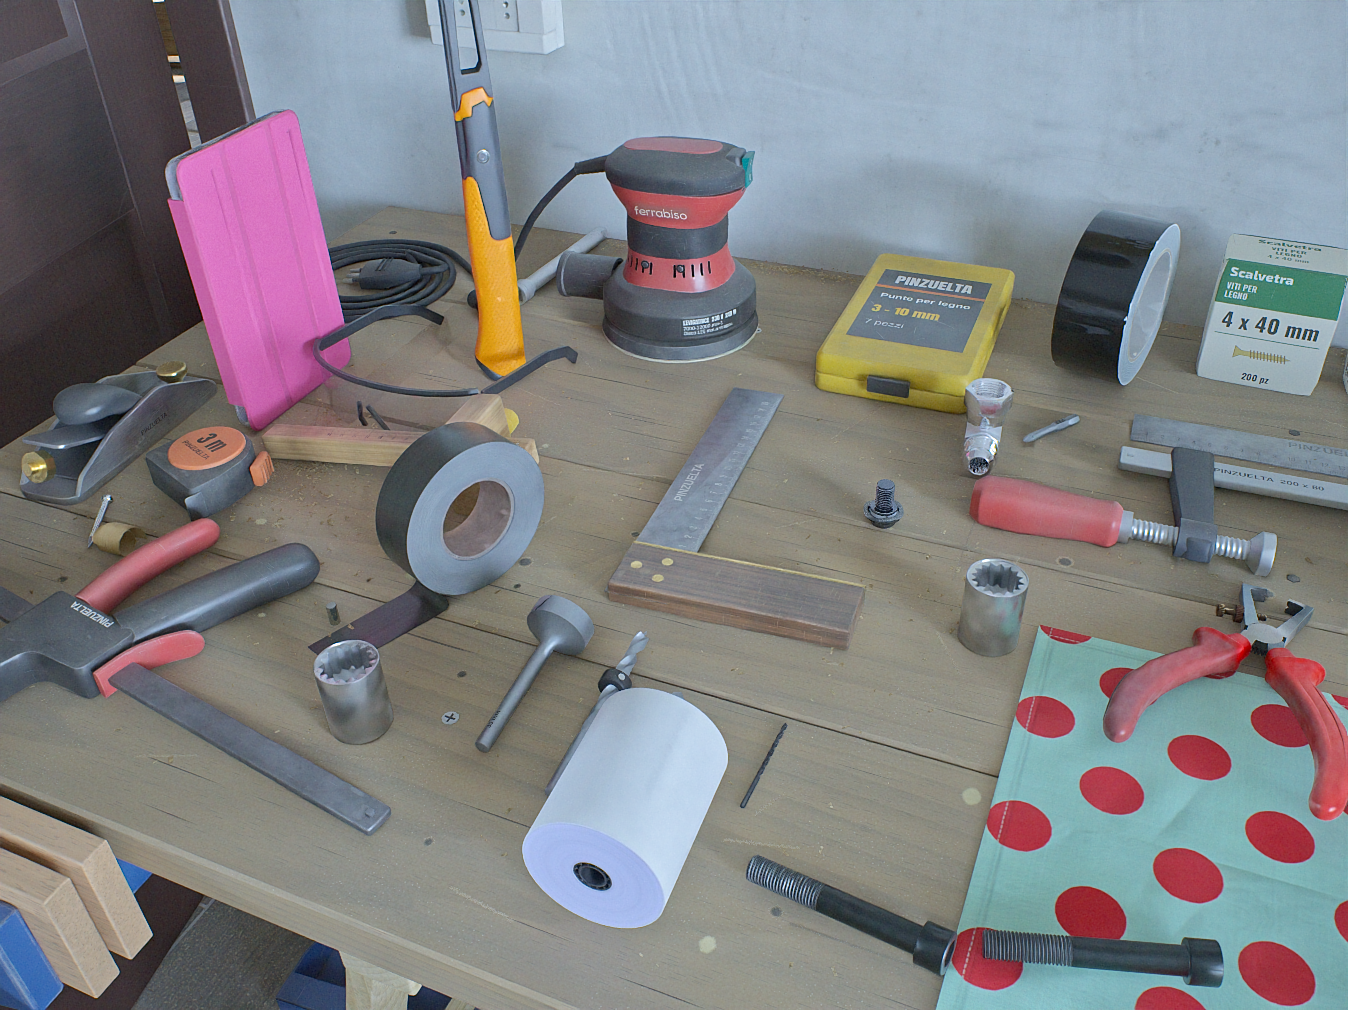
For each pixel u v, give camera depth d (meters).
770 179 1.030
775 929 0.492
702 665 0.623
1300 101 0.832
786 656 0.627
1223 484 0.725
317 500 0.757
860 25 0.929
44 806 0.566
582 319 0.955
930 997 0.465
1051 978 0.469
